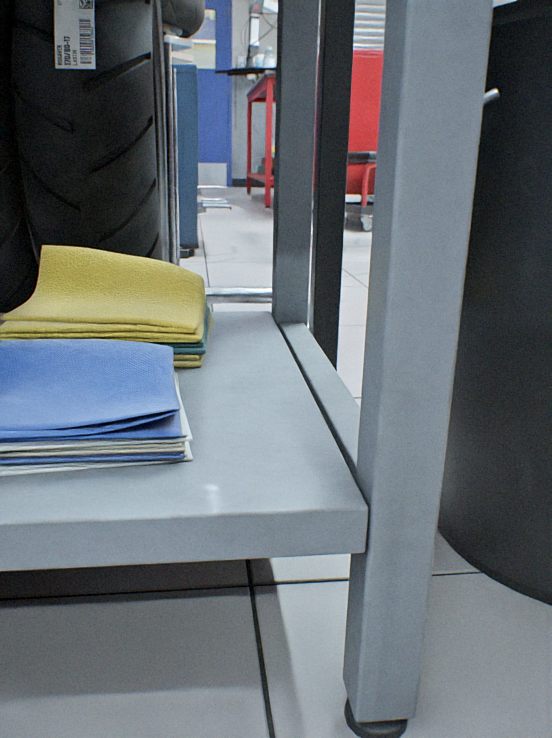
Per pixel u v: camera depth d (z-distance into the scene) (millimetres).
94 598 545
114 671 468
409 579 379
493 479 554
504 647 499
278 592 557
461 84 299
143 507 355
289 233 749
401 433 350
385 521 365
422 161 307
